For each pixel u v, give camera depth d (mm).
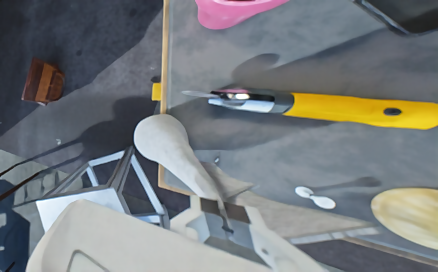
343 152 230
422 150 198
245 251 736
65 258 85
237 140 293
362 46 224
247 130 286
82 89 1303
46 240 95
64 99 1411
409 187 201
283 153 261
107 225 97
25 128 1717
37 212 1557
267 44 276
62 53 1446
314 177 243
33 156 1623
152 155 254
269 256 74
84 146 1270
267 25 277
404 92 206
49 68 1172
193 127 332
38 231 1539
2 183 1936
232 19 262
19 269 1684
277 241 70
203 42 328
